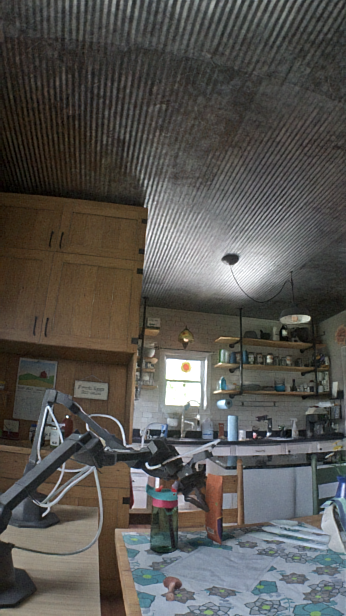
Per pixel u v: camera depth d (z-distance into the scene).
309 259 3.009
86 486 1.723
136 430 3.925
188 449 3.411
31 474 0.630
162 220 2.546
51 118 1.586
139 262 2.193
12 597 0.440
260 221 2.491
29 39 1.128
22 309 1.940
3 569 0.468
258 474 1.646
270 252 2.942
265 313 4.560
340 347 4.297
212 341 4.503
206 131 1.689
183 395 4.267
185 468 0.932
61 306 2.001
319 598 0.468
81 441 0.722
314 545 0.736
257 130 1.657
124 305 2.092
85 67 1.304
